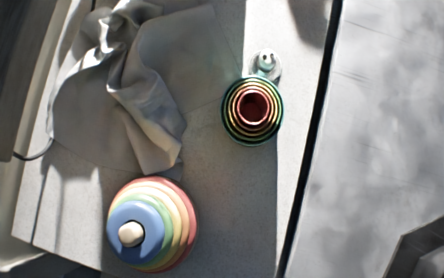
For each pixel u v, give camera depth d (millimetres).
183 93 558
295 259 520
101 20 539
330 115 540
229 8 572
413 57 549
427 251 512
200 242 538
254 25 570
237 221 542
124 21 545
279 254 537
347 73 546
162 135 519
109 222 408
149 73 519
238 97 503
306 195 535
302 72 563
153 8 526
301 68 564
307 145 1026
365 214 526
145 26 516
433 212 526
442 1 560
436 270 455
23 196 543
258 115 537
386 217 526
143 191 458
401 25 554
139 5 518
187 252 501
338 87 544
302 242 522
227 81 560
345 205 527
